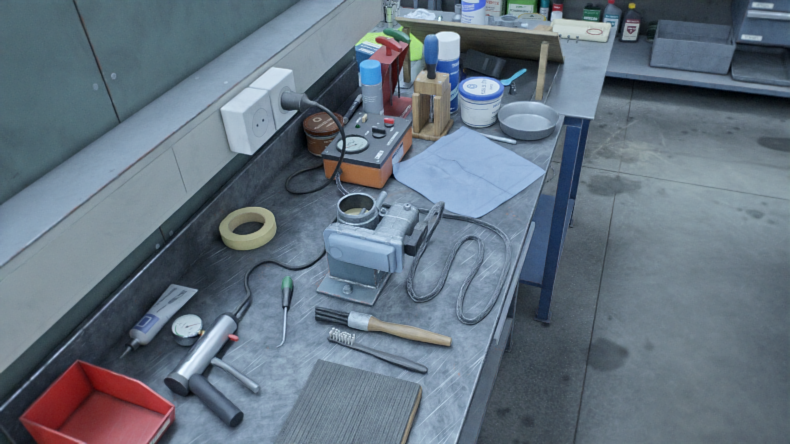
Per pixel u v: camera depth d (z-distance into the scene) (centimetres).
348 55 163.6
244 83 104.0
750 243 244.6
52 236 72.8
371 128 137.2
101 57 86.4
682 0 359.3
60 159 83.3
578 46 196.7
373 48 184.4
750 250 241.3
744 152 297.5
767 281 227.4
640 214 262.2
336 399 85.5
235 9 113.3
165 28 97.2
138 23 91.7
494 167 135.0
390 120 136.5
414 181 131.6
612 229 254.9
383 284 106.2
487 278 107.4
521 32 158.0
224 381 92.0
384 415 83.1
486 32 164.7
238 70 105.8
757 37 299.3
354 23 140.4
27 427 80.5
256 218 122.6
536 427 182.8
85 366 86.8
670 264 236.7
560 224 187.8
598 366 199.6
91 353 93.6
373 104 143.8
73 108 83.6
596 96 168.8
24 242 69.9
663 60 334.1
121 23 88.6
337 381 87.8
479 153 139.6
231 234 116.4
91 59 84.8
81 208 76.1
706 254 240.4
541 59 160.1
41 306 73.2
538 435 180.7
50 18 77.6
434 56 135.9
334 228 96.7
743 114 327.0
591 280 231.4
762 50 347.1
